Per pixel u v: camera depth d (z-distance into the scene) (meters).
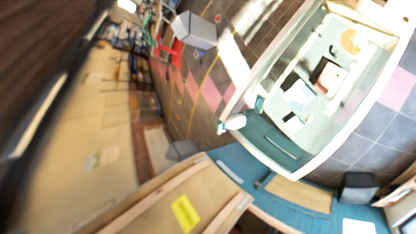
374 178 0.672
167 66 1.127
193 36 1.129
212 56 1.508
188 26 1.074
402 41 0.761
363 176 0.743
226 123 0.365
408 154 0.943
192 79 1.242
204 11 1.851
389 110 1.296
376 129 1.190
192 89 1.145
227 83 1.358
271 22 1.794
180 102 0.827
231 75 1.421
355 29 0.753
